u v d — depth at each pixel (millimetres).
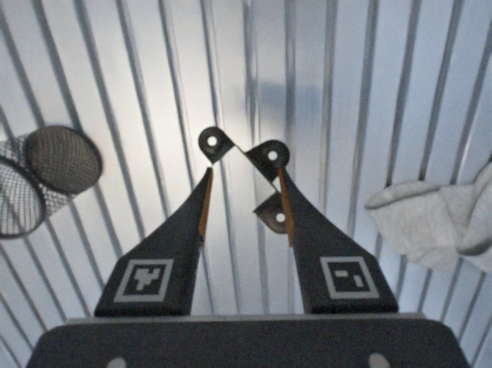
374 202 320
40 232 339
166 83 268
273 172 191
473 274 368
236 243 347
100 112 279
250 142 292
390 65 261
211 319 96
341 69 263
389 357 79
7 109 278
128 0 240
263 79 266
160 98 273
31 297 384
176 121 283
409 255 341
